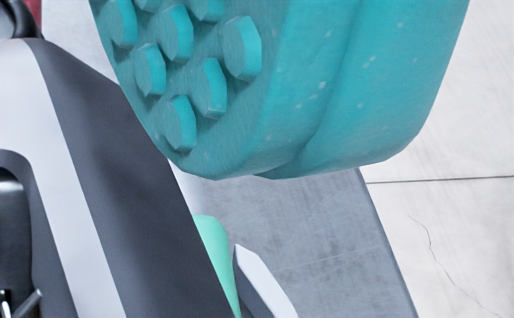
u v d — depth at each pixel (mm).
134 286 182
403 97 65
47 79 216
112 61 80
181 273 193
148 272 186
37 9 480
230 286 410
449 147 2002
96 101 217
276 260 456
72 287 180
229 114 67
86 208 193
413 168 1954
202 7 66
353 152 68
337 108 64
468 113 2073
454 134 2028
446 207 1894
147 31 74
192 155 72
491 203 1911
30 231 211
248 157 66
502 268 1808
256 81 63
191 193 444
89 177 198
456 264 1804
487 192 1929
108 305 179
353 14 61
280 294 416
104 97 221
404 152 1981
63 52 227
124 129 217
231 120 66
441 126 2040
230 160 67
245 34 62
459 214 1885
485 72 2165
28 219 210
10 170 204
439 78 67
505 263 1816
